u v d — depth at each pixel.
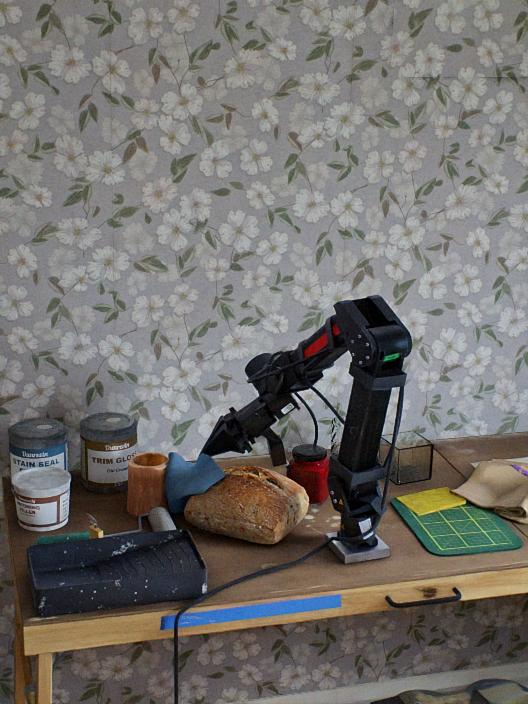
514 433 2.537
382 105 2.276
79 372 2.278
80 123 2.133
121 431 2.179
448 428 2.540
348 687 2.672
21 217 2.157
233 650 2.567
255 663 2.593
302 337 2.382
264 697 2.627
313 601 1.875
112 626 1.792
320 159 2.276
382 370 1.850
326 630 2.616
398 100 2.282
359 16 2.210
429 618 2.682
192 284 2.285
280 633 2.586
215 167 2.225
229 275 2.299
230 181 2.242
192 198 2.232
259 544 2.016
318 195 2.298
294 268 2.331
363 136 2.285
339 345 1.914
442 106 2.310
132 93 2.142
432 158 2.338
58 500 2.038
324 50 2.212
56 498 2.033
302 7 2.176
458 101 2.315
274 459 2.129
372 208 2.336
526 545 2.034
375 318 1.906
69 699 2.495
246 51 2.174
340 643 2.637
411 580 1.913
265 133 2.231
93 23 2.086
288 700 2.633
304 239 2.318
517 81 2.336
